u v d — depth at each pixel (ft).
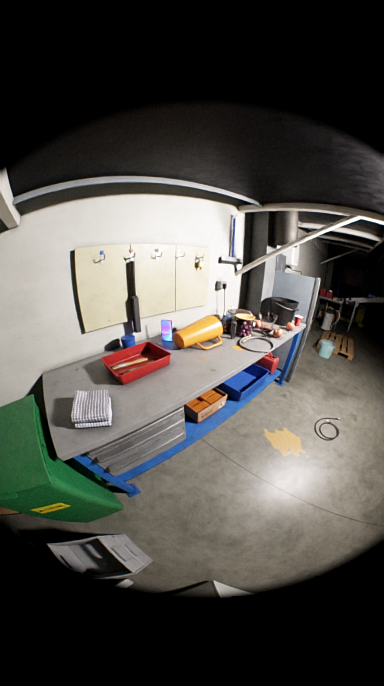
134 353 3.195
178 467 3.635
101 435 1.595
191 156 1.008
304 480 2.985
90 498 1.360
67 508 1.024
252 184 2.013
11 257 1.274
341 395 6.020
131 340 3.226
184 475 3.419
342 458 3.316
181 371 2.875
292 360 6.597
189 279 3.982
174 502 2.657
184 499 2.760
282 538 1.448
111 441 1.706
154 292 3.519
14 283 1.537
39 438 1.232
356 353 9.757
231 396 5.313
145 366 2.593
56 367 2.672
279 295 6.054
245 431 4.811
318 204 2.393
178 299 4.033
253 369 6.350
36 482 0.690
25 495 0.525
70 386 2.270
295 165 0.954
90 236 2.133
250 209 3.698
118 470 2.098
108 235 2.346
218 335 3.878
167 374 2.782
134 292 3.094
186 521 2.170
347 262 18.265
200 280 4.221
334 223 2.442
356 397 5.770
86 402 1.777
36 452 1.018
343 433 4.207
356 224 3.005
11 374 1.935
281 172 1.289
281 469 3.459
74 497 1.085
